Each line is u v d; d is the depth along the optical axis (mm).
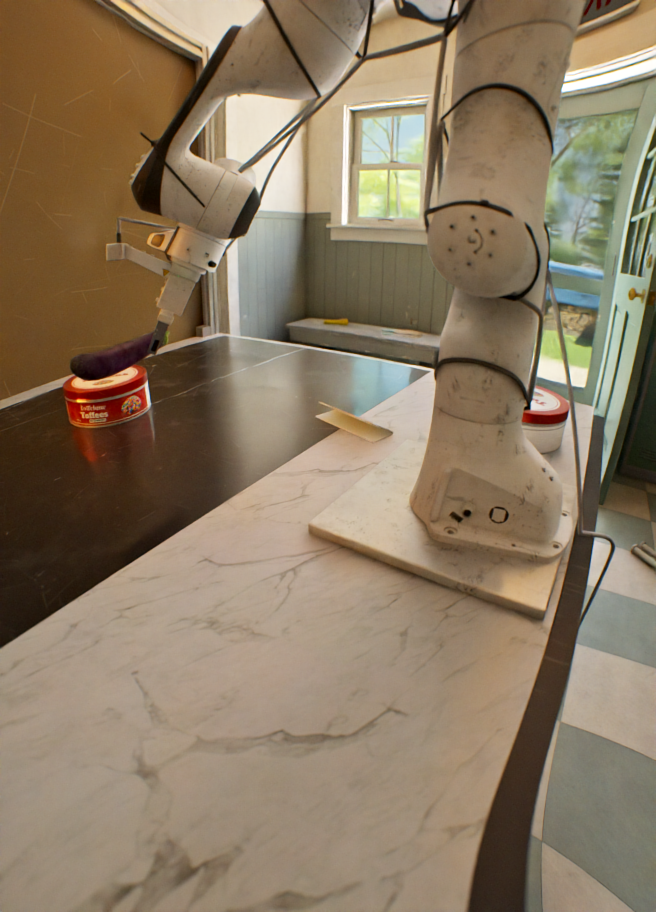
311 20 377
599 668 1100
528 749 300
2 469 687
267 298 2890
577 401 2741
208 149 1280
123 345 640
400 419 897
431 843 241
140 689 348
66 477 670
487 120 345
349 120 2530
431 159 367
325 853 236
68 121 933
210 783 277
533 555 487
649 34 1689
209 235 624
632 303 1676
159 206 522
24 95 853
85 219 1064
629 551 1574
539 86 326
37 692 328
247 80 421
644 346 1517
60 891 220
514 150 344
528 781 276
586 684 1057
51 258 1021
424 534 539
